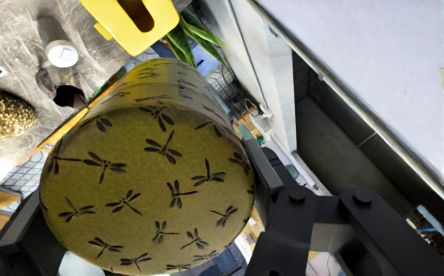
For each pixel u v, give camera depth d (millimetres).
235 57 1537
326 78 533
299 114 3942
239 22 893
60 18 394
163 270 101
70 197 78
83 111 892
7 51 388
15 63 408
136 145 74
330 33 425
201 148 78
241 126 1635
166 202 86
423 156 438
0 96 422
